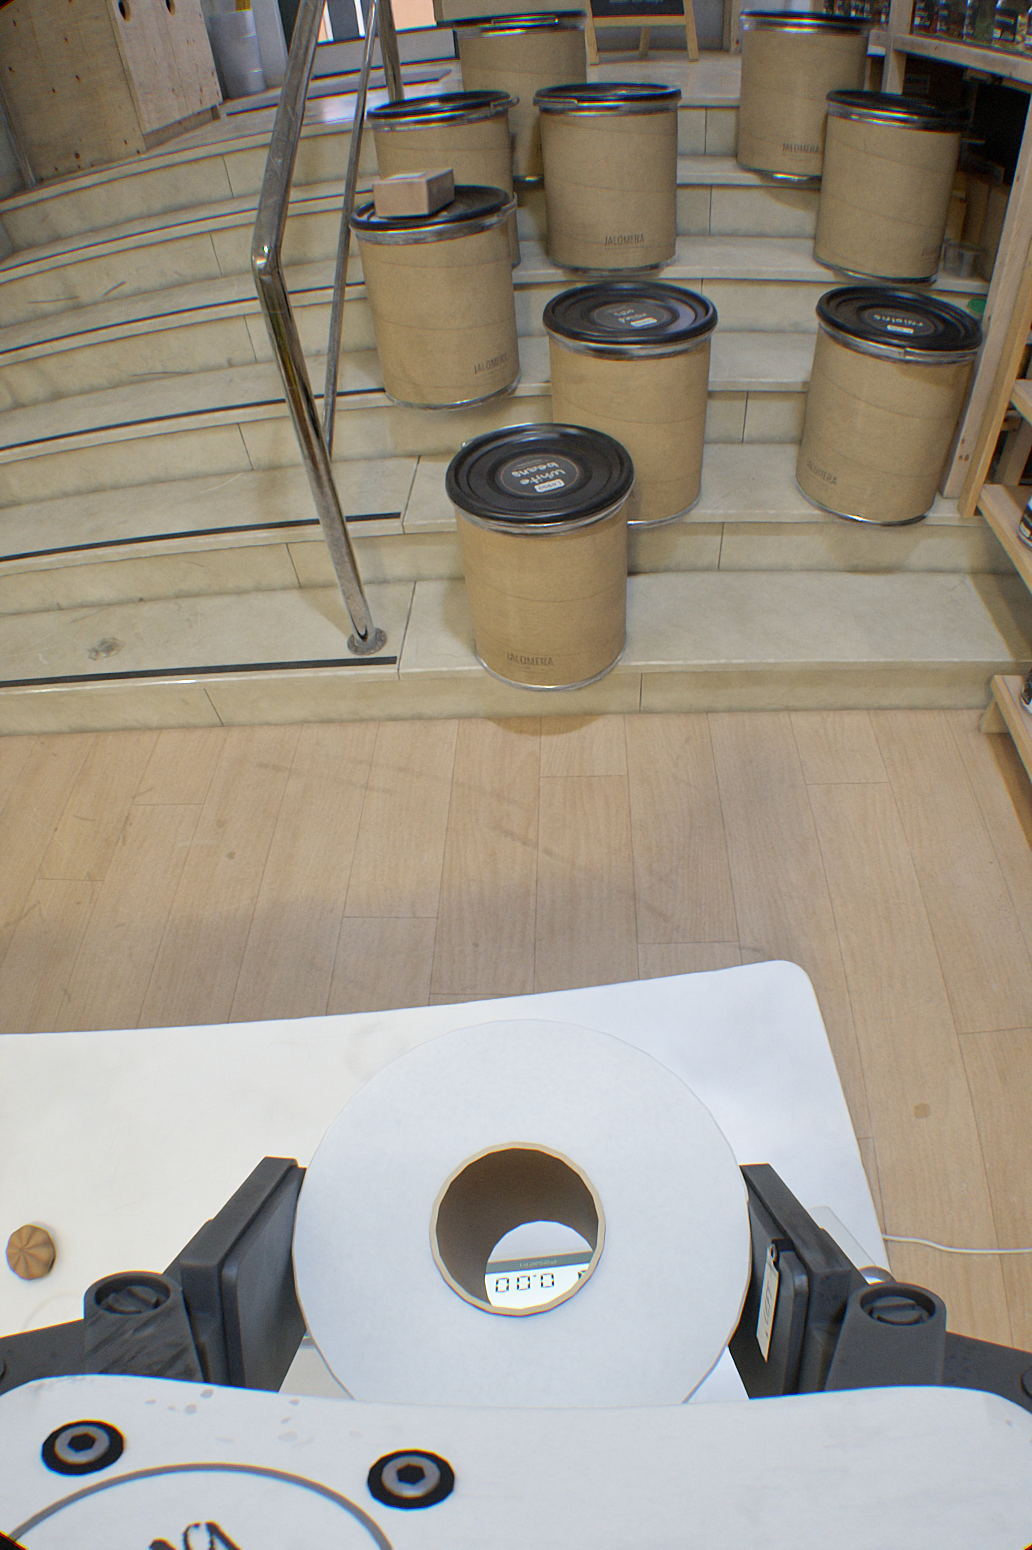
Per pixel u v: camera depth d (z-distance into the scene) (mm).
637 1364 97
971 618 1684
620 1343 99
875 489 1549
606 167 1537
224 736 1864
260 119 2293
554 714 1818
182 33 2166
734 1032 508
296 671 1721
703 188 1845
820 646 1653
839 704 1757
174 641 1828
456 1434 54
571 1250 395
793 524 1718
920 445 1458
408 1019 531
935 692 1711
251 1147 480
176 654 1796
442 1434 54
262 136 1922
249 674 1728
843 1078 1260
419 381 1649
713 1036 508
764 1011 515
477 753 1771
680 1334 99
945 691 1706
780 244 1887
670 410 1455
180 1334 74
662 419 1465
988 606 1707
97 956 1506
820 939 1427
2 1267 426
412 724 1841
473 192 1543
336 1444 51
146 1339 72
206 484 1944
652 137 1496
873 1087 1244
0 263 2074
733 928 1457
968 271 1766
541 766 1734
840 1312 86
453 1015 531
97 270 2004
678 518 1667
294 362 1233
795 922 1453
